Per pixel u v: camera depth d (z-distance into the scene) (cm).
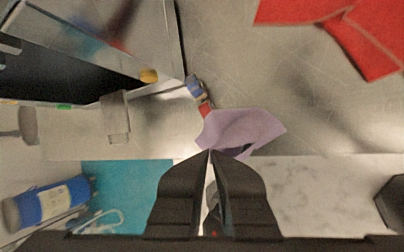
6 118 147.0
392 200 33.0
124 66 20.8
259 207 6.0
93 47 15.8
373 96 20.4
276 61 25.3
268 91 26.1
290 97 24.7
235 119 27.6
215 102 30.6
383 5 18.9
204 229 35.8
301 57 23.7
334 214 38.4
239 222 5.5
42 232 5.5
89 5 14.3
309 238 5.2
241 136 16.6
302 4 22.9
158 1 26.1
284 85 25.0
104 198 176.9
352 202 36.7
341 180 37.4
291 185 42.3
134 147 42.0
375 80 19.8
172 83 30.6
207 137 30.8
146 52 21.2
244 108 27.6
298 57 23.9
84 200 164.6
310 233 40.9
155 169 138.3
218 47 29.7
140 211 150.5
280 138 25.7
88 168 188.7
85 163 191.2
